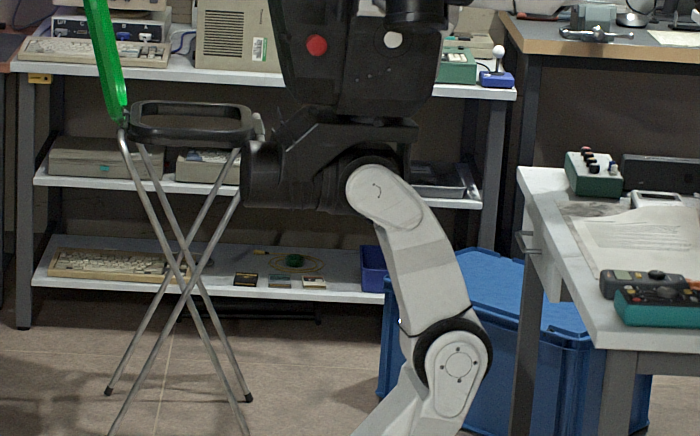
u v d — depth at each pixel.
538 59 4.702
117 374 4.327
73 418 4.197
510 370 4.167
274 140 2.994
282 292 4.731
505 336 4.159
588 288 2.814
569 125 5.347
